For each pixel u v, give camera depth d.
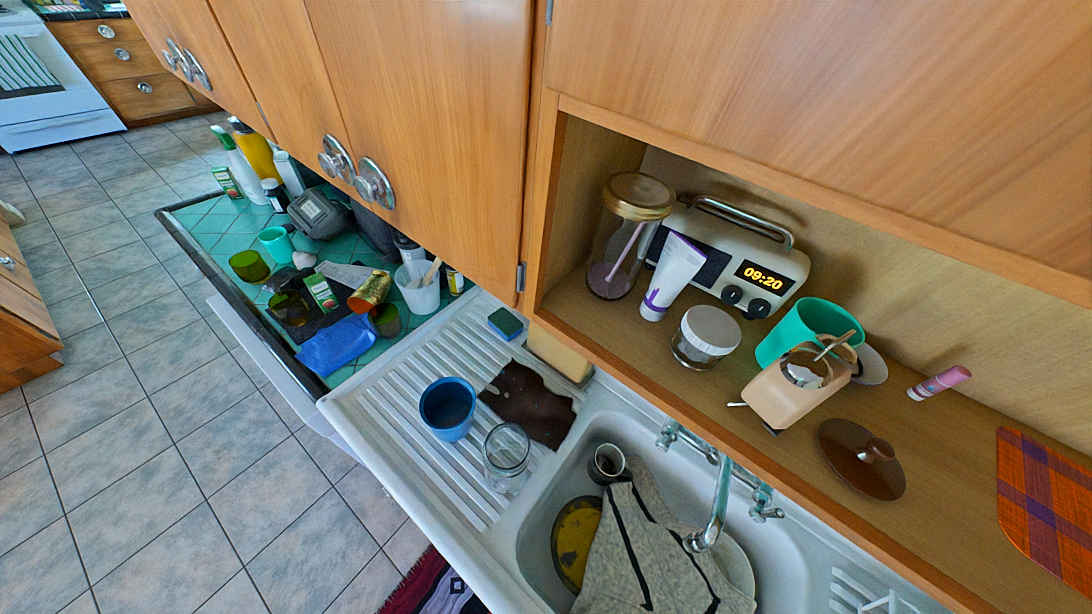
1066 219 0.147
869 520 0.344
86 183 2.702
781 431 0.395
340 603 1.212
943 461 0.394
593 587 0.707
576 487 0.880
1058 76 0.130
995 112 0.144
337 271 1.075
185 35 0.738
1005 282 0.379
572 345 0.471
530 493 0.715
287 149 0.731
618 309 0.509
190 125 3.503
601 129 0.387
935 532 0.342
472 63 0.300
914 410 0.437
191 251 1.077
